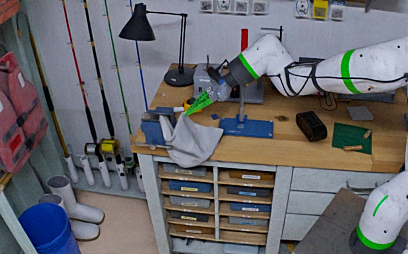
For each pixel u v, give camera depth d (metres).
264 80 1.739
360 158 1.295
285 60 1.204
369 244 1.030
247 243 1.750
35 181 2.175
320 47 1.720
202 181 1.535
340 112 1.521
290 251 1.860
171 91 1.691
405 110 1.519
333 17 1.571
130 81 2.025
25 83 1.463
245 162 1.366
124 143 2.318
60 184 2.174
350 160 1.290
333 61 0.982
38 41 1.955
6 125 1.355
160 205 1.632
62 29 1.886
